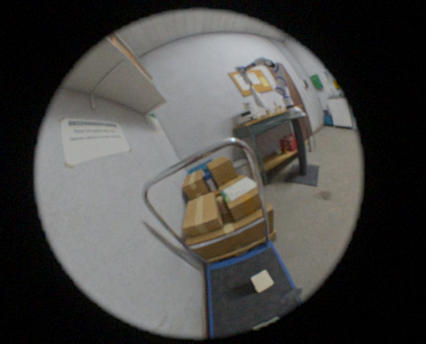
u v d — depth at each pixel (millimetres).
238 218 499
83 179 182
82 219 131
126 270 165
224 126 1413
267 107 1269
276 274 230
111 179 318
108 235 196
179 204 851
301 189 724
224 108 1323
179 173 1261
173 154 1385
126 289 103
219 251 537
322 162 674
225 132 1442
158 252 355
